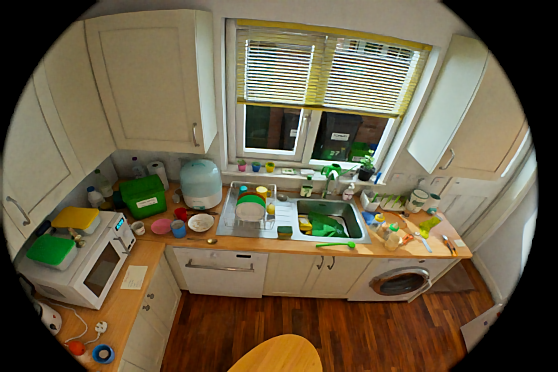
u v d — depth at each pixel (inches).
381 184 68.65
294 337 53.98
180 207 57.63
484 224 86.77
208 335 66.61
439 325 71.72
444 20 39.67
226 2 40.47
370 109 56.50
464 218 91.24
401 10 39.76
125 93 40.98
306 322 72.24
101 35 33.74
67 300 36.49
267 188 67.97
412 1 38.15
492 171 49.25
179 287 72.70
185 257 58.35
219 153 64.04
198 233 55.92
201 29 36.75
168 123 45.21
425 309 76.91
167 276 59.41
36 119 27.81
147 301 47.76
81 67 34.64
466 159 47.43
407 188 70.91
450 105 44.32
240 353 63.21
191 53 36.21
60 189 34.03
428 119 51.60
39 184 29.94
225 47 49.91
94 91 39.28
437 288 83.20
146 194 54.23
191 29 33.70
